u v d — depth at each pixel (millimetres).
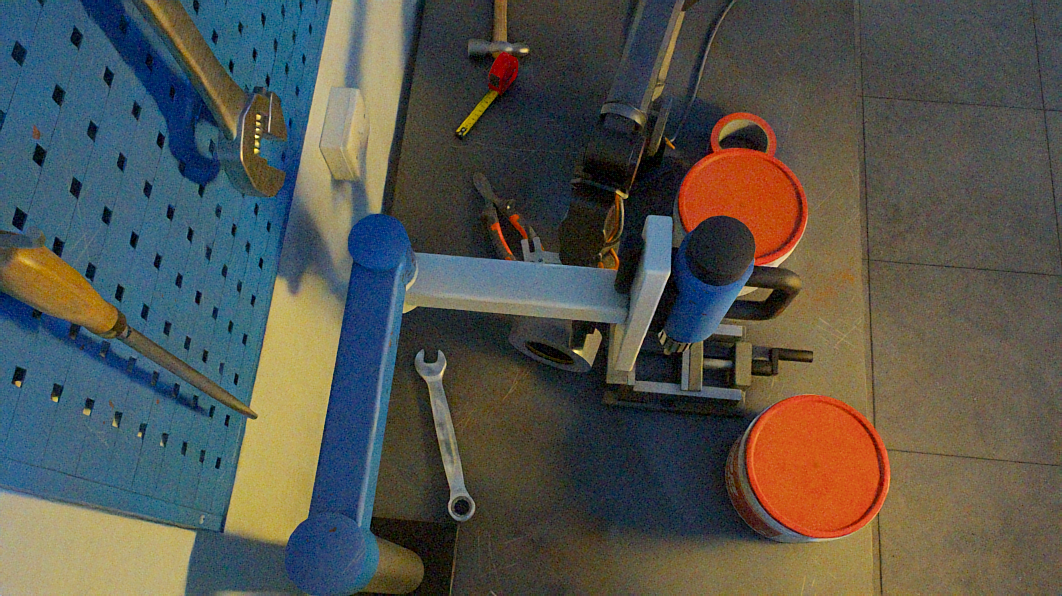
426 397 1278
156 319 615
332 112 1044
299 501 1079
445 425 1254
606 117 1007
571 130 1425
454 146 1417
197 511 714
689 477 1238
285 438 1000
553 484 1235
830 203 1379
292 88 860
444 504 1227
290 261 962
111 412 564
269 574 985
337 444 794
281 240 863
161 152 601
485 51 1452
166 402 642
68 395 513
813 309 1320
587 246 1011
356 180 1104
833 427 1120
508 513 1222
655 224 800
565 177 1397
